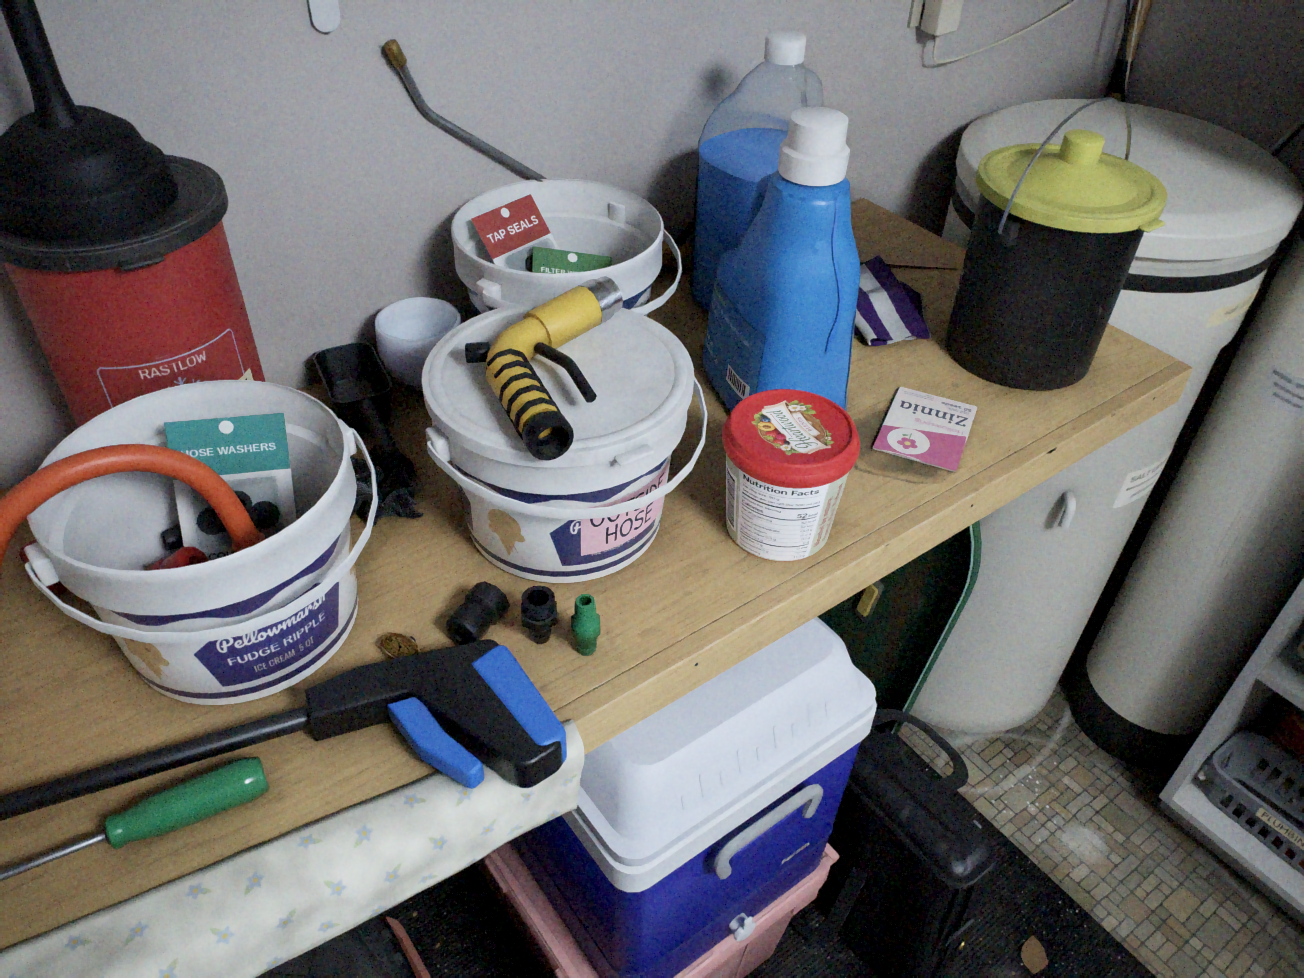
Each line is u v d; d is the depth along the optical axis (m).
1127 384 1.084
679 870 1.009
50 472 0.647
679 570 0.853
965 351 1.087
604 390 0.776
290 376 1.028
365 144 0.940
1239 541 1.469
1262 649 1.424
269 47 0.842
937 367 1.099
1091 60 1.584
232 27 0.817
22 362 0.862
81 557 0.717
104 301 0.718
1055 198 0.955
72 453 0.720
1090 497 1.466
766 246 0.902
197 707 0.733
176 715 0.728
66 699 0.735
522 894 1.277
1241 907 1.617
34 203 0.682
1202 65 1.536
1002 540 1.546
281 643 0.712
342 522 0.704
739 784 0.997
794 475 0.787
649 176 1.169
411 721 0.695
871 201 1.444
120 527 0.768
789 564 0.862
